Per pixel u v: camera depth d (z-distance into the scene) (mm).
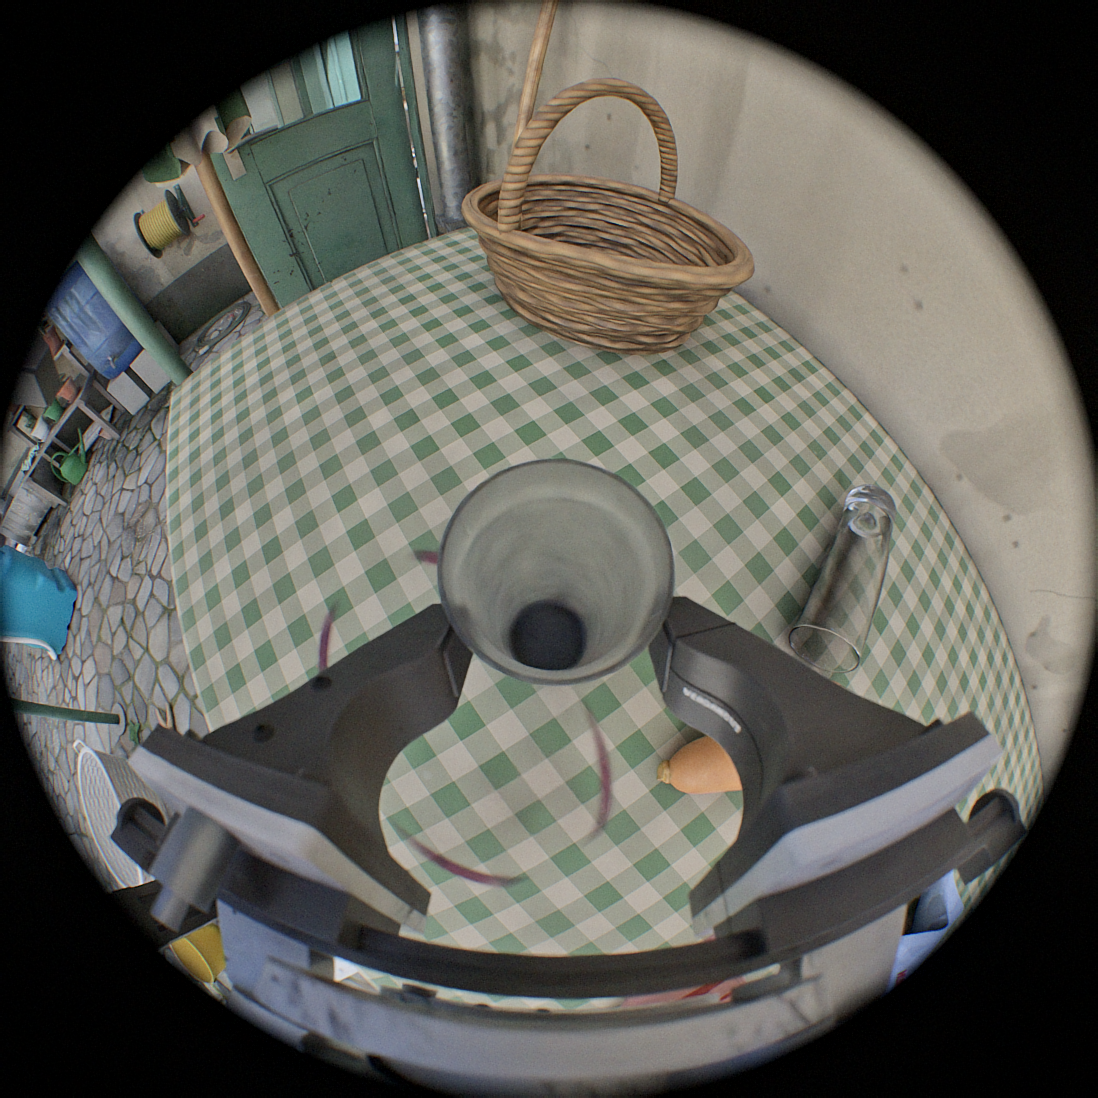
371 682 68
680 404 287
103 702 765
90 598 921
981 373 173
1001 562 225
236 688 200
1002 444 182
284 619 220
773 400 296
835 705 50
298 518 247
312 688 63
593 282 227
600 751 197
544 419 278
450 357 304
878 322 257
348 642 217
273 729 51
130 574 979
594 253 201
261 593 226
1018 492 180
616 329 271
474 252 382
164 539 1043
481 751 197
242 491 256
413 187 822
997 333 133
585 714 206
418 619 91
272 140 388
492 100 390
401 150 672
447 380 293
